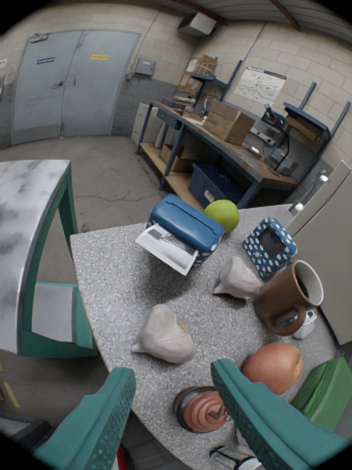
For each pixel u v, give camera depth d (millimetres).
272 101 1236
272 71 1055
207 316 216
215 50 1455
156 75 2024
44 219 211
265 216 478
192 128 1270
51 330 491
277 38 702
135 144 2641
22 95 1017
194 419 85
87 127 2249
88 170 1749
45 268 910
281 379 112
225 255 307
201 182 1572
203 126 1280
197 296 233
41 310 521
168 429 94
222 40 1265
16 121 1288
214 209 303
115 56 1407
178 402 111
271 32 683
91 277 195
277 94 1155
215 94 1787
